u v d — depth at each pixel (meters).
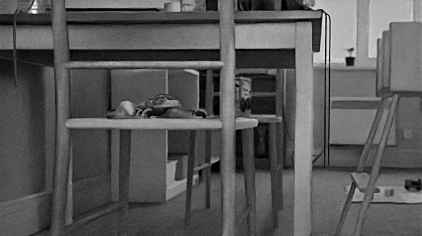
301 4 1.454
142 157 2.766
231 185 1.035
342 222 2.017
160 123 1.052
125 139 1.413
